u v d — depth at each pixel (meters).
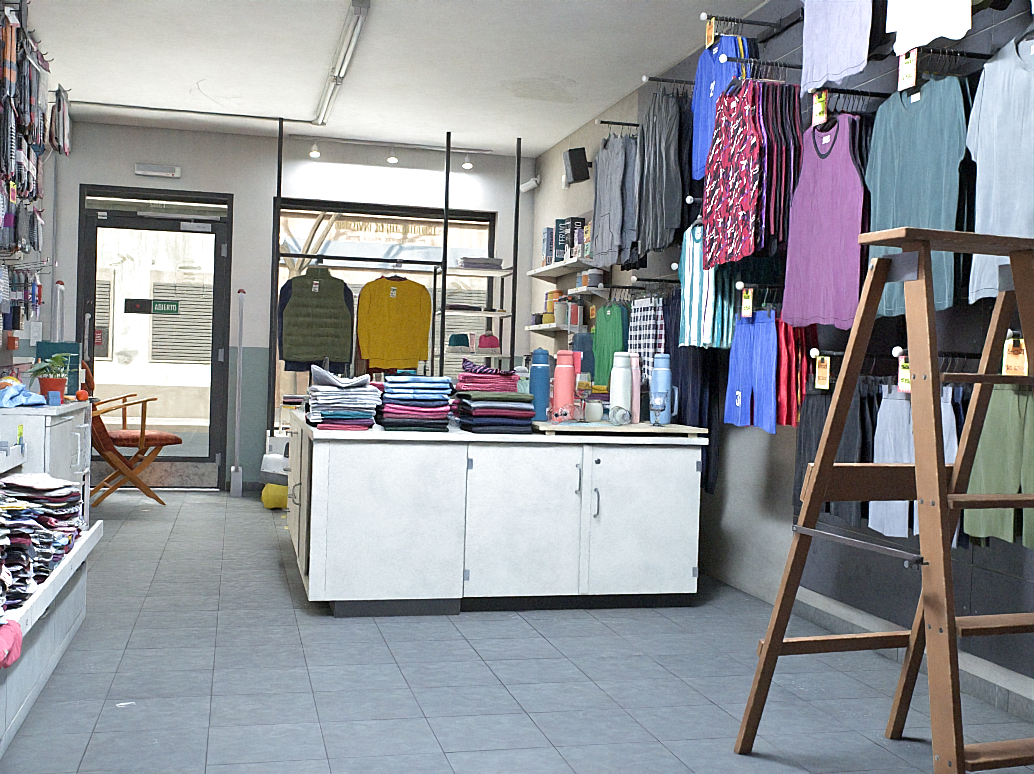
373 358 8.491
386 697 3.424
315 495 4.445
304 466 5.075
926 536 2.427
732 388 4.695
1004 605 3.504
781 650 2.957
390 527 4.521
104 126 8.477
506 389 4.881
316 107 7.723
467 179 9.164
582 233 7.550
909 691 3.132
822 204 4.037
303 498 5.082
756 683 2.944
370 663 3.808
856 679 3.805
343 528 4.475
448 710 3.313
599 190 6.559
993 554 3.561
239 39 6.150
